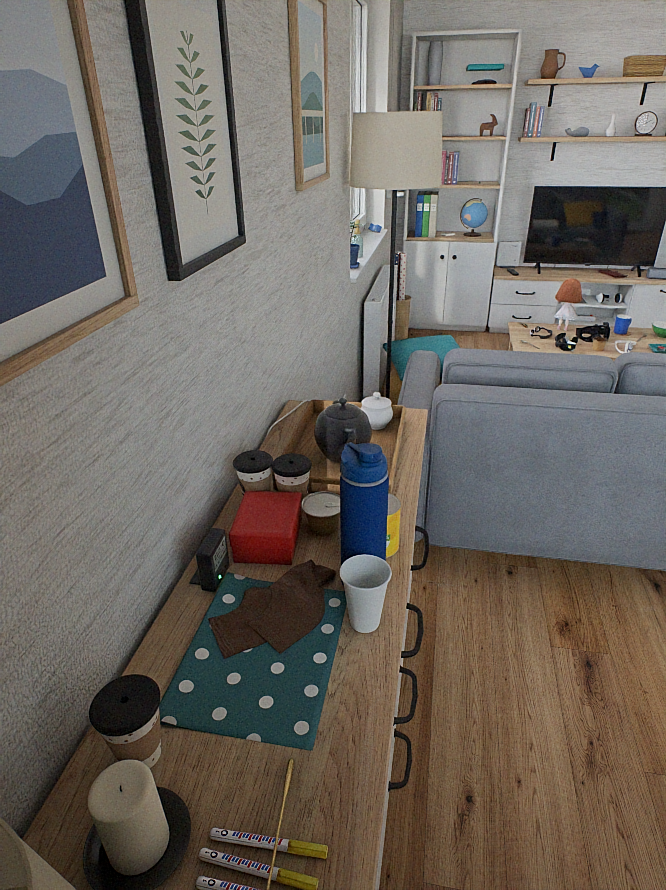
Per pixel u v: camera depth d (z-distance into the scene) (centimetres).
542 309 446.9
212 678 86.0
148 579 96.6
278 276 156.6
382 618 96.3
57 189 64.5
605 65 396.4
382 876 133.2
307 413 155.4
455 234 451.1
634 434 175.6
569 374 186.3
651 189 410.6
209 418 117.0
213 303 114.2
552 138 404.5
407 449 145.3
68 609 75.3
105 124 70.6
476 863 135.3
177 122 90.6
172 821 67.9
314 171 181.0
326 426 133.0
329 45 193.0
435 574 221.0
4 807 66.3
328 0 186.5
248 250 131.6
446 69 411.2
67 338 66.8
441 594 211.7
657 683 177.6
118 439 83.9
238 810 69.7
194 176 98.1
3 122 56.1
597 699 172.9
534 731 164.2
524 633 195.3
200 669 87.0
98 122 69.3
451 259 442.3
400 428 145.6
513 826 142.2
